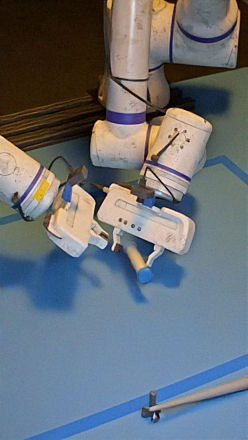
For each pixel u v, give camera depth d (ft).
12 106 12.906
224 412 4.778
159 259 5.982
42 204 5.275
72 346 5.206
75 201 5.575
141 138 6.007
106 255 6.000
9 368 5.015
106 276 5.802
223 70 14.227
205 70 14.199
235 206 6.572
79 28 15.604
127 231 5.680
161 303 5.584
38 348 5.177
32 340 5.235
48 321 5.392
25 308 5.488
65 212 5.341
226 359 5.153
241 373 5.052
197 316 5.485
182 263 5.952
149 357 5.150
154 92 7.530
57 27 15.626
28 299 5.566
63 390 4.884
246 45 15.179
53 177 5.347
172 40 7.188
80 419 4.696
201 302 5.604
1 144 5.220
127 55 5.820
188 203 6.586
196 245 6.134
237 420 4.727
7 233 6.176
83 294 5.633
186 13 6.883
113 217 5.725
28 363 5.061
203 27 6.874
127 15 5.732
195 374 5.037
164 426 4.676
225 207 6.556
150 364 5.099
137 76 5.885
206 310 5.538
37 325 5.355
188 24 6.908
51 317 5.426
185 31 6.978
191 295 5.662
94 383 4.945
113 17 5.800
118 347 5.216
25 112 7.571
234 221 6.402
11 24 15.724
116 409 4.774
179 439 4.596
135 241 6.151
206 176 6.925
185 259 5.992
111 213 5.736
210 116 7.799
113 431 4.631
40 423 4.655
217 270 5.897
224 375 5.034
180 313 5.505
